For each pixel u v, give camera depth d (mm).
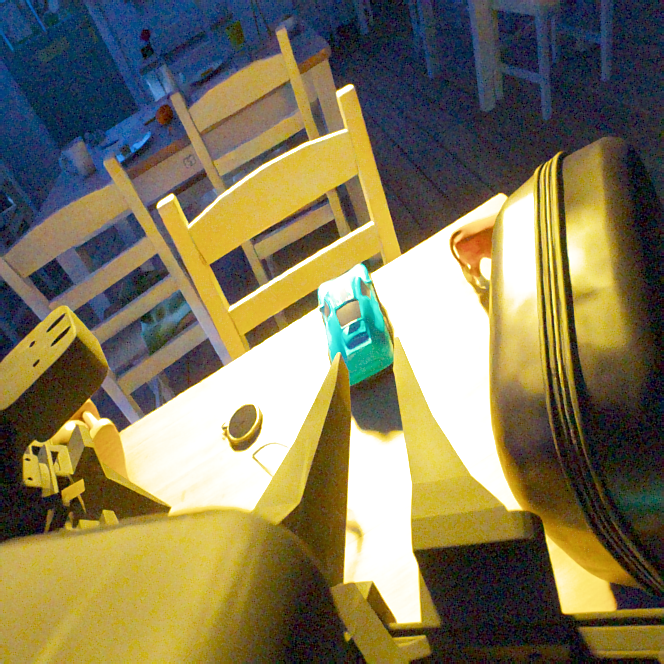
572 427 226
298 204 770
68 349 226
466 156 2257
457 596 95
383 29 4123
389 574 392
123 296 1500
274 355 633
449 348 520
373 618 102
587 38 2206
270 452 529
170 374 2091
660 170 1679
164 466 582
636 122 1904
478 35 2234
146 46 3066
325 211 1559
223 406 609
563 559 349
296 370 597
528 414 246
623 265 237
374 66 3602
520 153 2094
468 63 2938
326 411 155
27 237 1072
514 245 302
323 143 739
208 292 787
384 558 403
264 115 1589
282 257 2344
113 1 4109
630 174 270
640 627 97
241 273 2405
